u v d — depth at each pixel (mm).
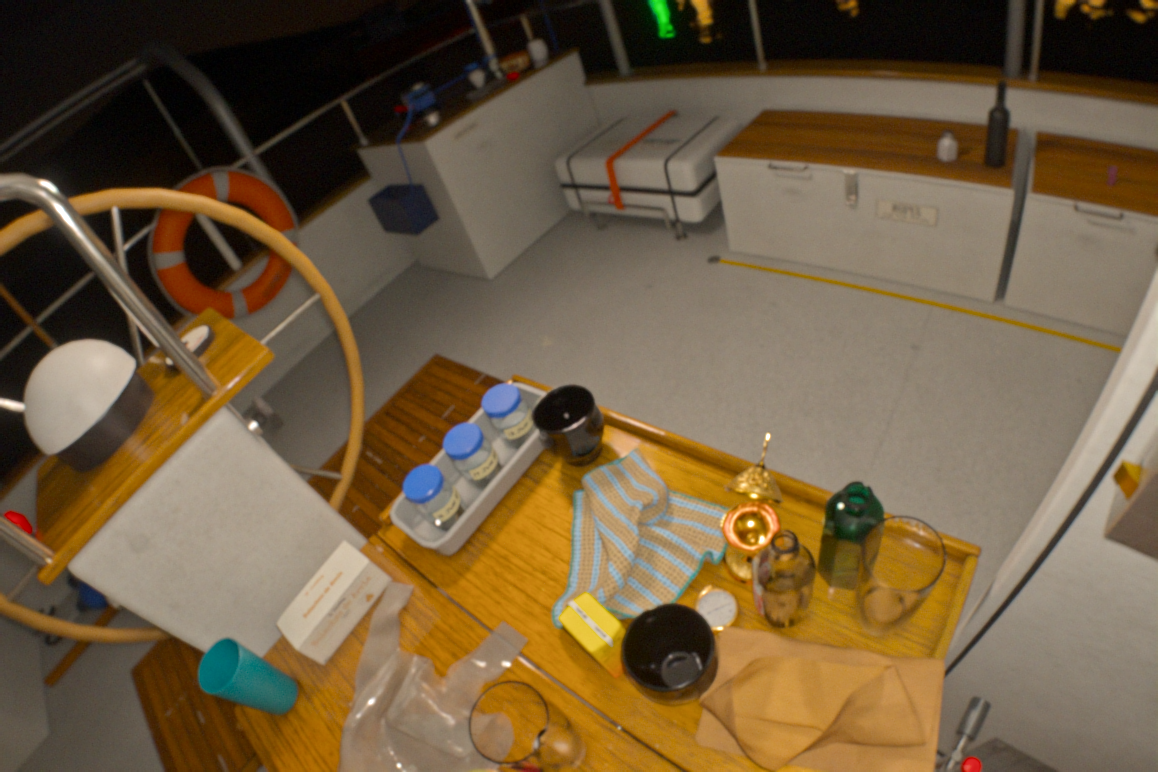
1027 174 1555
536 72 2567
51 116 2208
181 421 590
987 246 1544
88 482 574
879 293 1875
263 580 719
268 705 610
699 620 497
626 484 740
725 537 573
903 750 402
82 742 1474
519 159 2688
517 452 793
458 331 2547
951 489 1288
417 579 744
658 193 2357
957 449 1358
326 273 2852
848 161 1706
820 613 546
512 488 812
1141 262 1196
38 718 1534
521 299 2570
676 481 733
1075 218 1275
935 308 1738
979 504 1228
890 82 1883
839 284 1976
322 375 2682
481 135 2473
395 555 786
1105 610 373
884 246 1822
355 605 709
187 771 1321
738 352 1899
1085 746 509
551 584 680
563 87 2754
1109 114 1382
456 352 2431
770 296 2053
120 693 1602
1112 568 344
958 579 512
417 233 2493
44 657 1847
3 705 1414
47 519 550
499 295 2658
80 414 553
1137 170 1223
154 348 2229
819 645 510
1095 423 303
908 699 406
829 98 2108
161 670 1635
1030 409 1346
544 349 2248
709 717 505
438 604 705
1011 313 1603
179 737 1416
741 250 2294
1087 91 1373
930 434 1422
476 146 2472
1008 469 1257
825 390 1661
